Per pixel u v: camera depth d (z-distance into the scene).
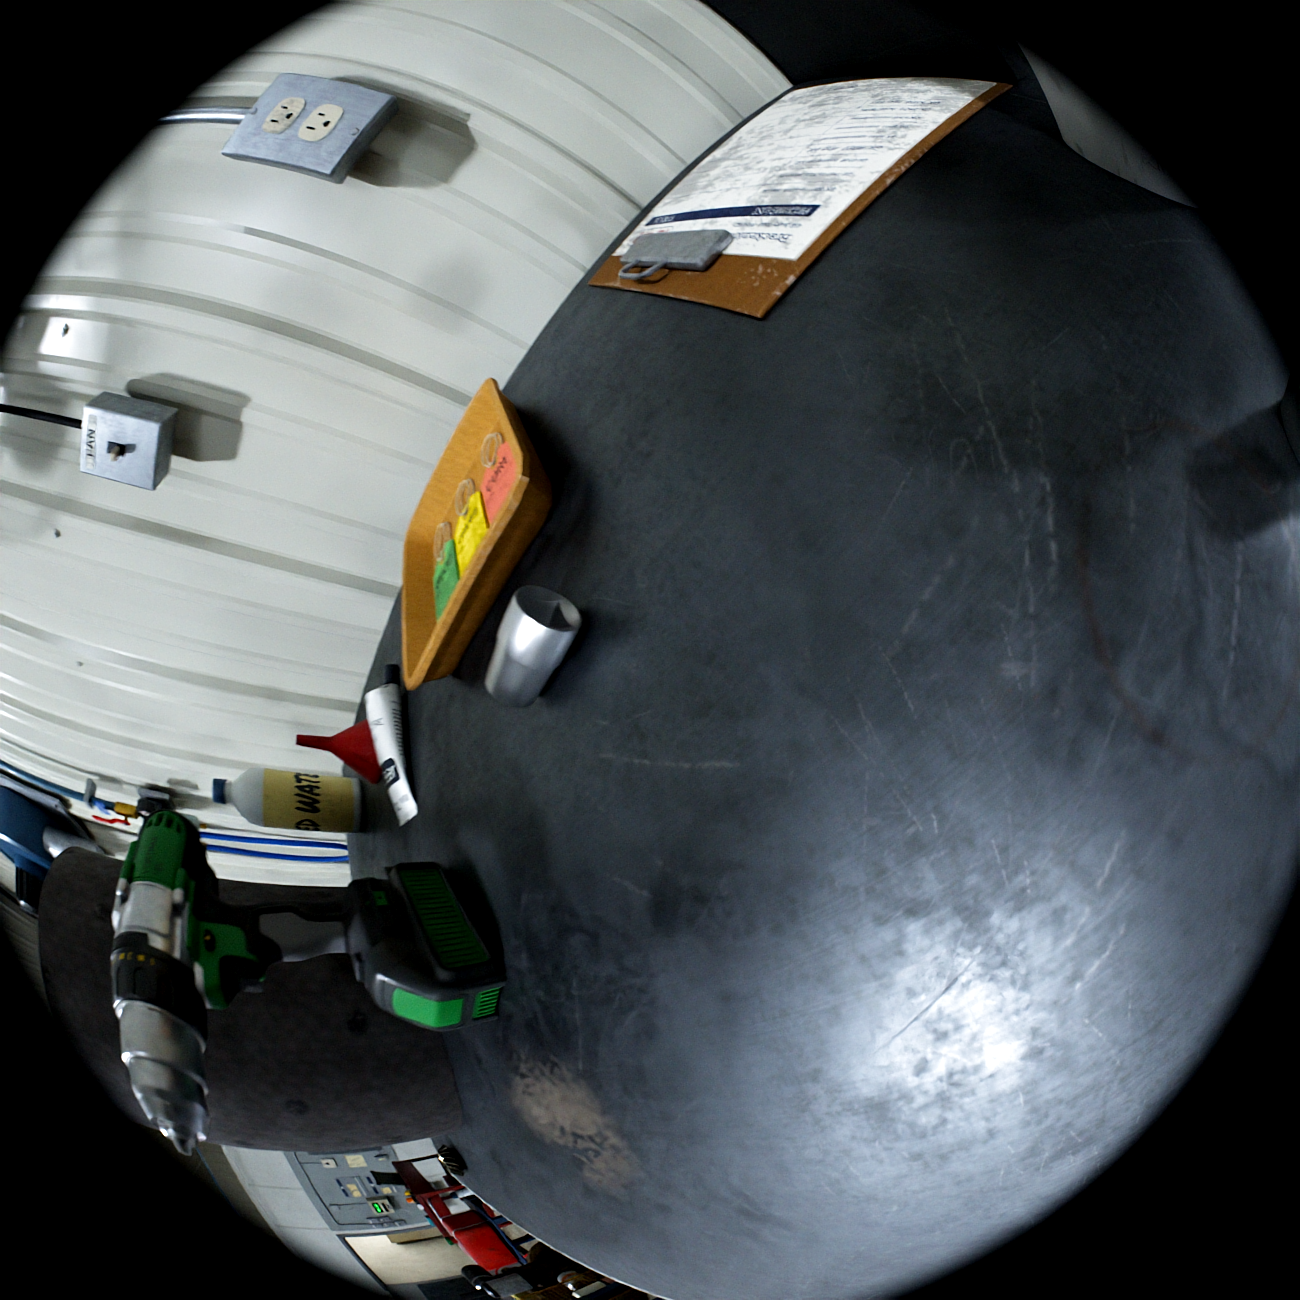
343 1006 0.202
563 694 0.182
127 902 0.068
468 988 0.162
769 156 0.149
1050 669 0.064
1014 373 0.071
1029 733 0.065
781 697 0.112
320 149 0.093
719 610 0.132
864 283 0.107
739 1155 0.071
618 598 0.168
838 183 0.111
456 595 0.219
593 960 0.139
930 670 0.085
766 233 0.140
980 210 0.068
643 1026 0.115
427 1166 1.595
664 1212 0.070
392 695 0.349
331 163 0.109
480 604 0.241
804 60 0.106
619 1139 0.103
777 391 0.130
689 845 0.122
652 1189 0.081
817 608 0.109
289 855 0.778
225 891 0.224
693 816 0.124
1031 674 0.067
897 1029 0.064
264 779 0.388
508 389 0.338
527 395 0.296
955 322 0.083
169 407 0.184
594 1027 0.130
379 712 0.334
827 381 0.116
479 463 0.325
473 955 0.180
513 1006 0.171
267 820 0.375
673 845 0.126
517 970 0.173
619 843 0.143
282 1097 0.104
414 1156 1.636
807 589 0.112
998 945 0.056
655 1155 0.089
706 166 0.197
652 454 0.171
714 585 0.135
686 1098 0.094
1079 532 0.061
